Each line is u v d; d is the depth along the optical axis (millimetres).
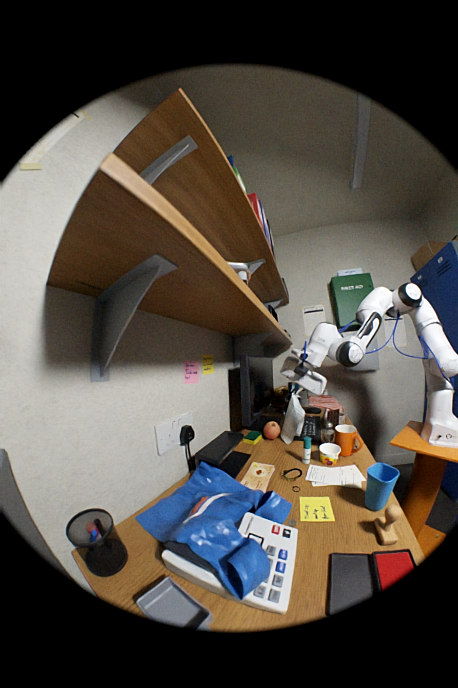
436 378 396
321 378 543
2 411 96
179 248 164
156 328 401
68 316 207
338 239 1292
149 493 299
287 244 1537
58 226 164
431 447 316
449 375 306
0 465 56
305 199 1058
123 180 73
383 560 79
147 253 163
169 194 373
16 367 125
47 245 155
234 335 795
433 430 344
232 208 457
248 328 639
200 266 205
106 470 228
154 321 395
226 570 110
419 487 318
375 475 241
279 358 1520
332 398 1186
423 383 894
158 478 336
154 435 356
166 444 376
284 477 375
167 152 236
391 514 130
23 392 131
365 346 466
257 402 713
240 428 791
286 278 1531
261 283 1053
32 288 146
